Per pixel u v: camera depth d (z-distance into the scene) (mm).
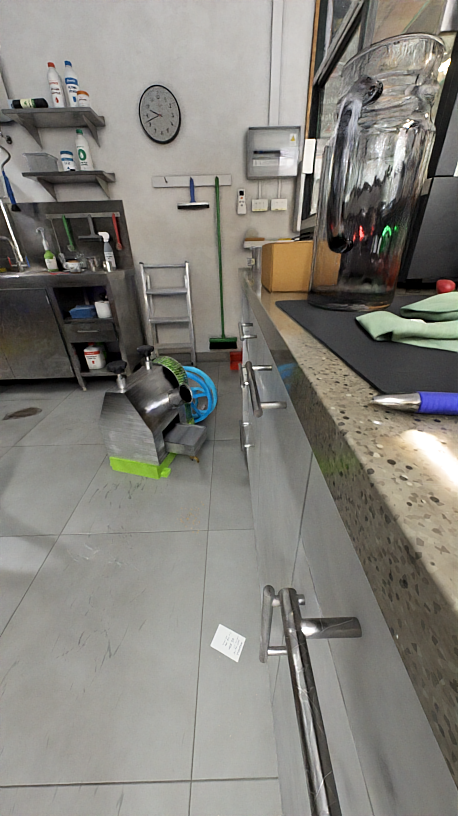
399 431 123
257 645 774
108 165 1995
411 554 78
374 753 144
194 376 1576
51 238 2212
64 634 807
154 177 2021
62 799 562
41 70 1756
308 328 277
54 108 1674
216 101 1839
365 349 216
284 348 251
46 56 1726
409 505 88
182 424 1471
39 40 1693
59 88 1715
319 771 112
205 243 2250
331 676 208
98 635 803
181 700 682
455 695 64
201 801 556
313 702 129
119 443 1313
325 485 209
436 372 174
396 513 86
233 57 1741
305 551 279
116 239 2223
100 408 1985
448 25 378
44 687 709
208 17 1658
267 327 358
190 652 764
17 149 1943
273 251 491
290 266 503
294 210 2148
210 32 1688
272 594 272
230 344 2604
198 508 1190
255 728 640
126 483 1331
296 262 500
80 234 2202
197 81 1791
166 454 1371
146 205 2117
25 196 2077
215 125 1898
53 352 2055
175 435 1393
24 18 1649
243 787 570
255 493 889
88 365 2211
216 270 2352
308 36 1702
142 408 1209
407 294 468
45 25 1664
